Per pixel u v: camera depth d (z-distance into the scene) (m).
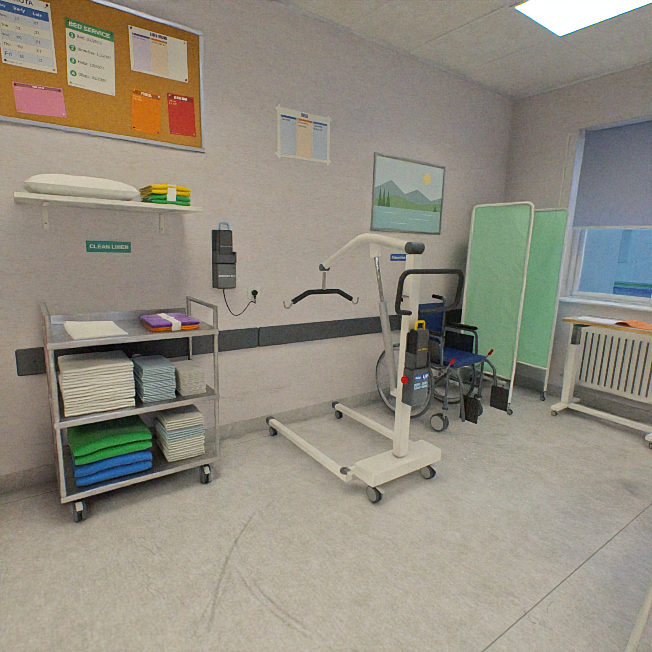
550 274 3.702
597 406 3.717
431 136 3.549
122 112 2.212
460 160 3.808
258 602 1.584
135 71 2.214
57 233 2.149
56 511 2.069
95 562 1.752
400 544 1.921
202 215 2.557
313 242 3.051
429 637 1.465
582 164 3.711
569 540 1.986
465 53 3.213
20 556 1.771
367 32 2.949
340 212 3.143
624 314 3.496
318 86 2.859
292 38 2.694
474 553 1.879
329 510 2.150
